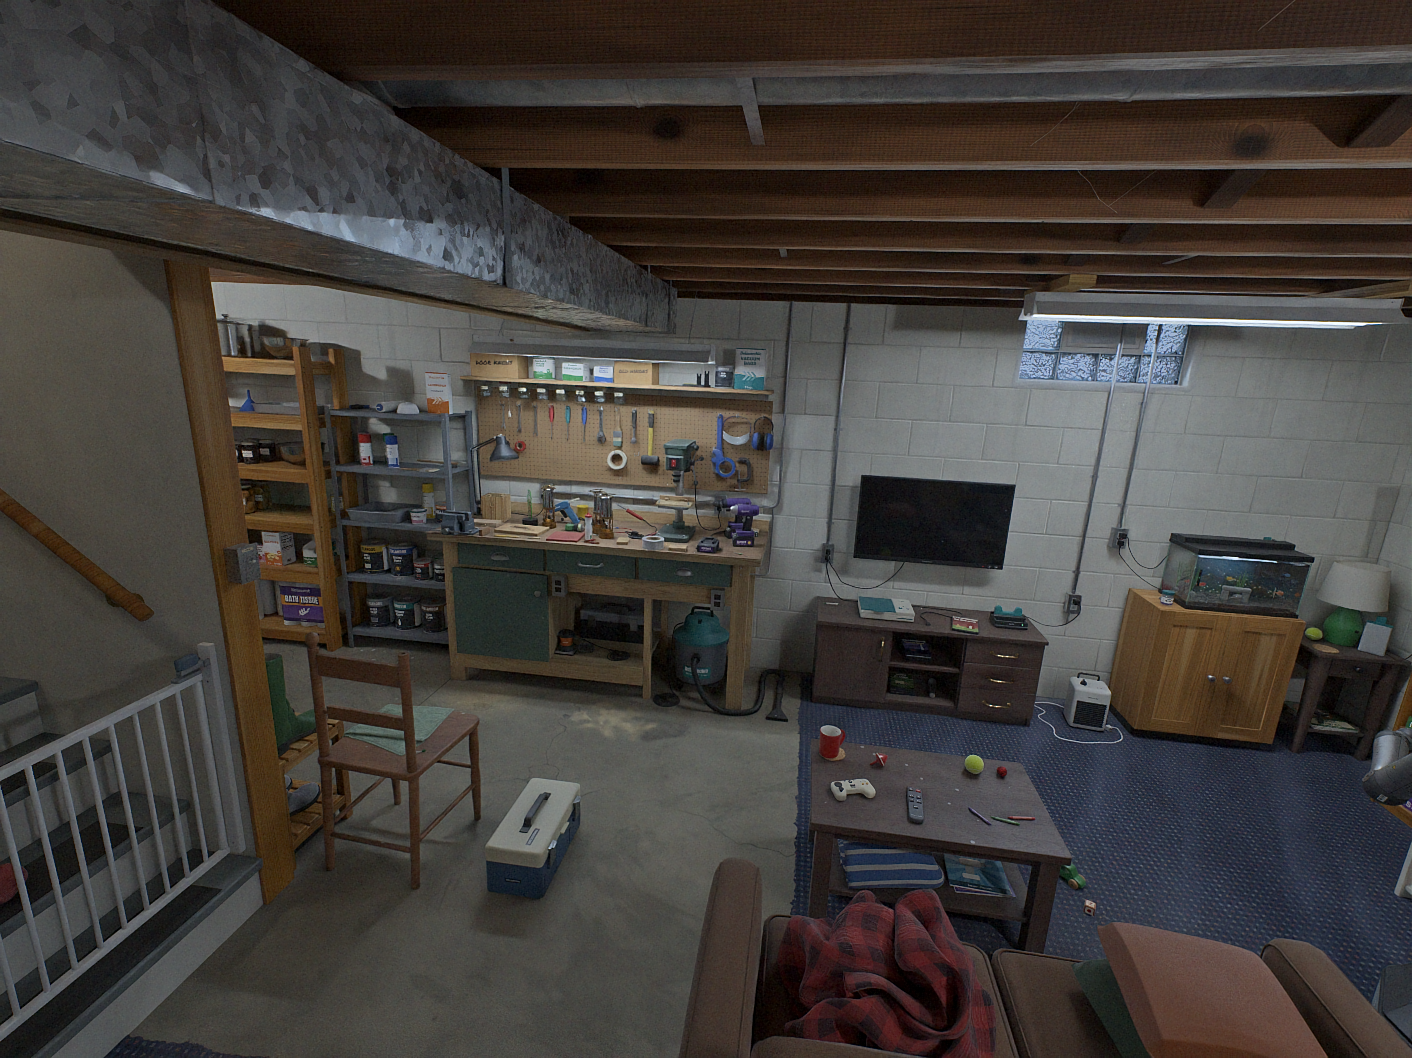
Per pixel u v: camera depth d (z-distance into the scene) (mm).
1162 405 3404
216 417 1868
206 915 1961
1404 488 3324
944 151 1162
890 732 3406
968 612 3741
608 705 3556
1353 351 3229
